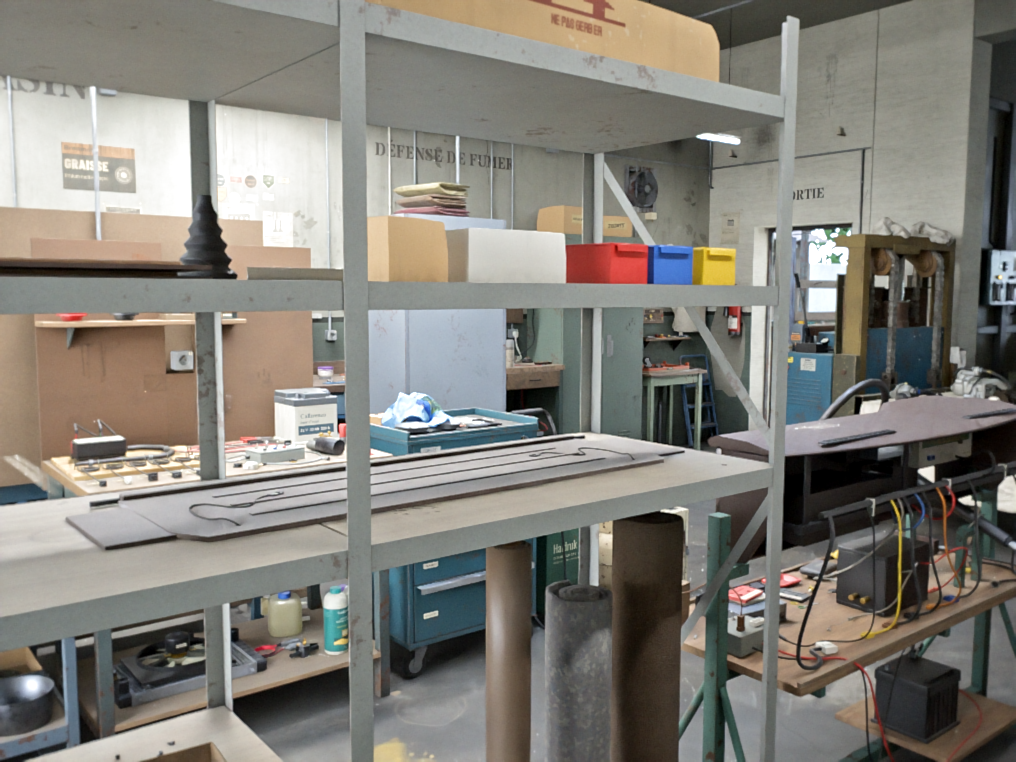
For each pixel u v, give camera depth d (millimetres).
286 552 1270
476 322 4353
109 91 5184
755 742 2915
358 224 1250
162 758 1476
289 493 1601
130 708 2771
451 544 1395
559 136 2055
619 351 7379
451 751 2852
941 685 2702
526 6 1485
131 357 3172
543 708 3149
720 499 2204
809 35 7676
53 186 5099
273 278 1737
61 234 3041
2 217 2929
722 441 2188
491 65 1414
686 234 8437
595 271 1640
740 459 1992
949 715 2760
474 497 1615
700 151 8467
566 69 1464
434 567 3360
